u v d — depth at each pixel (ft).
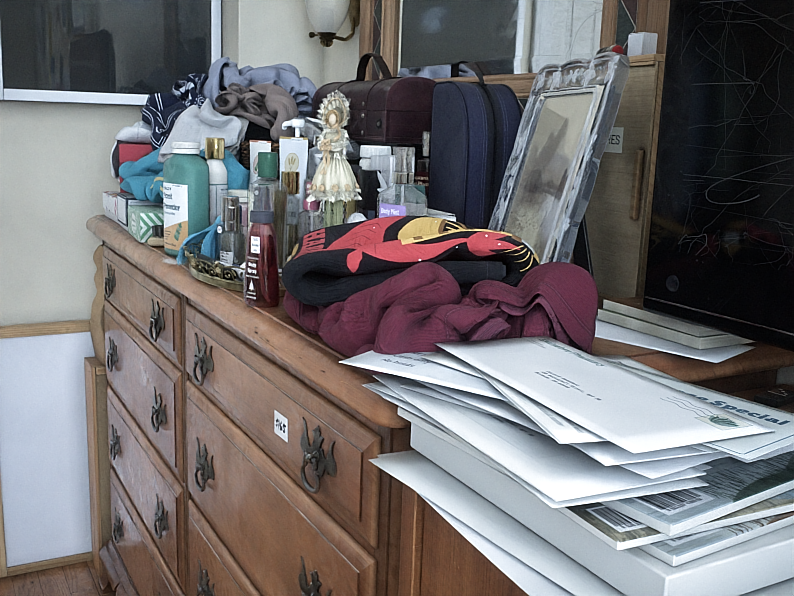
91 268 6.690
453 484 1.973
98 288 6.413
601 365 2.061
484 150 3.875
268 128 5.307
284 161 4.437
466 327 2.169
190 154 4.201
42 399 6.483
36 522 6.633
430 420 1.926
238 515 3.575
